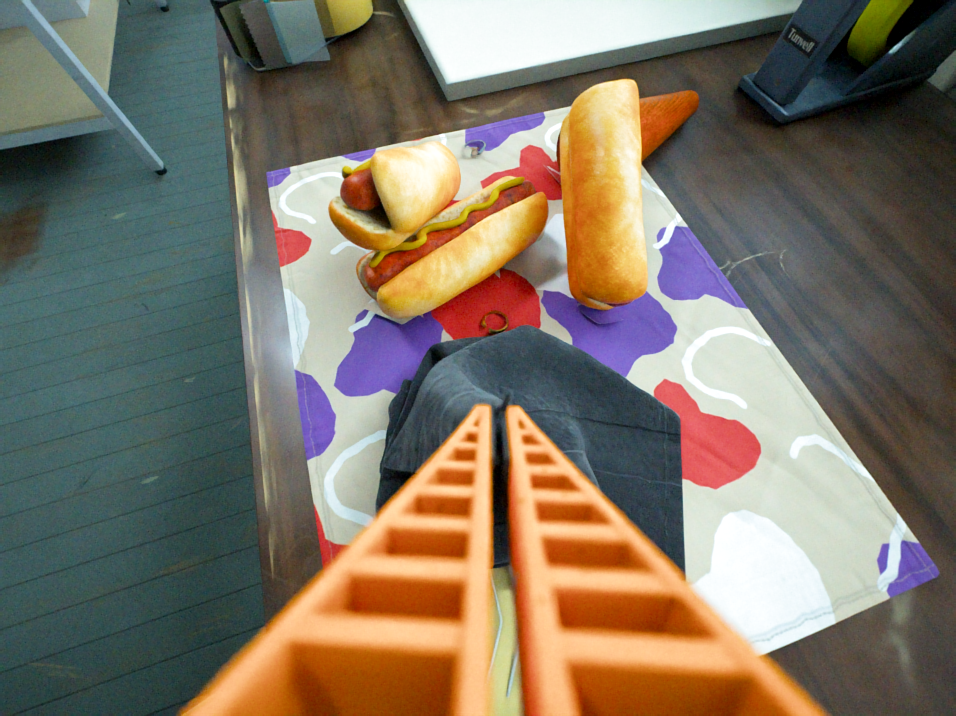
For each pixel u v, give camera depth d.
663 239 0.322
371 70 0.424
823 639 0.208
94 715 0.766
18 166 1.421
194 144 1.470
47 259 1.241
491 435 0.086
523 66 0.396
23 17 0.970
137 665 0.799
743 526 0.230
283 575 0.221
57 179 1.393
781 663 0.203
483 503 0.059
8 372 1.076
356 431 0.255
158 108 1.561
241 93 0.408
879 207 0.339
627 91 0.244
